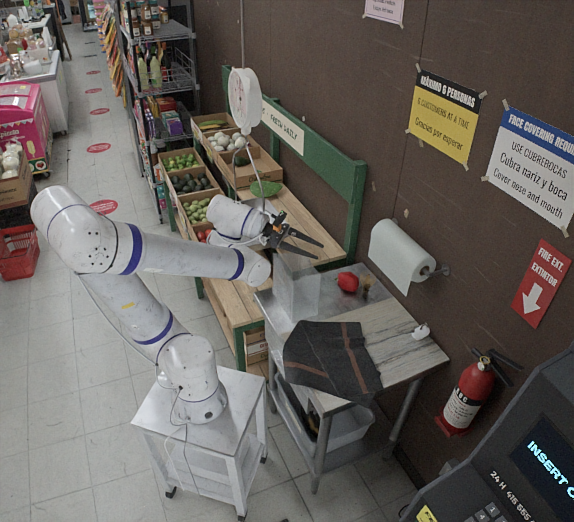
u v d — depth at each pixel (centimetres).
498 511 83.5
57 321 267.6
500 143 104.3
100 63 855.1
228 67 288.9
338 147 183.8
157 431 139.1
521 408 77.4
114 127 541.2
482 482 89.1
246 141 272.0
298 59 195.5
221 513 178.8
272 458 201.5
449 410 133.5
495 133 105.1
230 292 204.8
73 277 302.8
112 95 658.4
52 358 243.4
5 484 180.2
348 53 156.7
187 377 128.2
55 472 187.9
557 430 69.8
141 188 408.9
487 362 117.5
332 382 135.9
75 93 676.1
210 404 140.9
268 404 226.3
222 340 261.2
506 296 115.9
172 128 317.0
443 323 146.4
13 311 272.6
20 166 330.0
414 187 143.1
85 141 504.9
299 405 199.0
